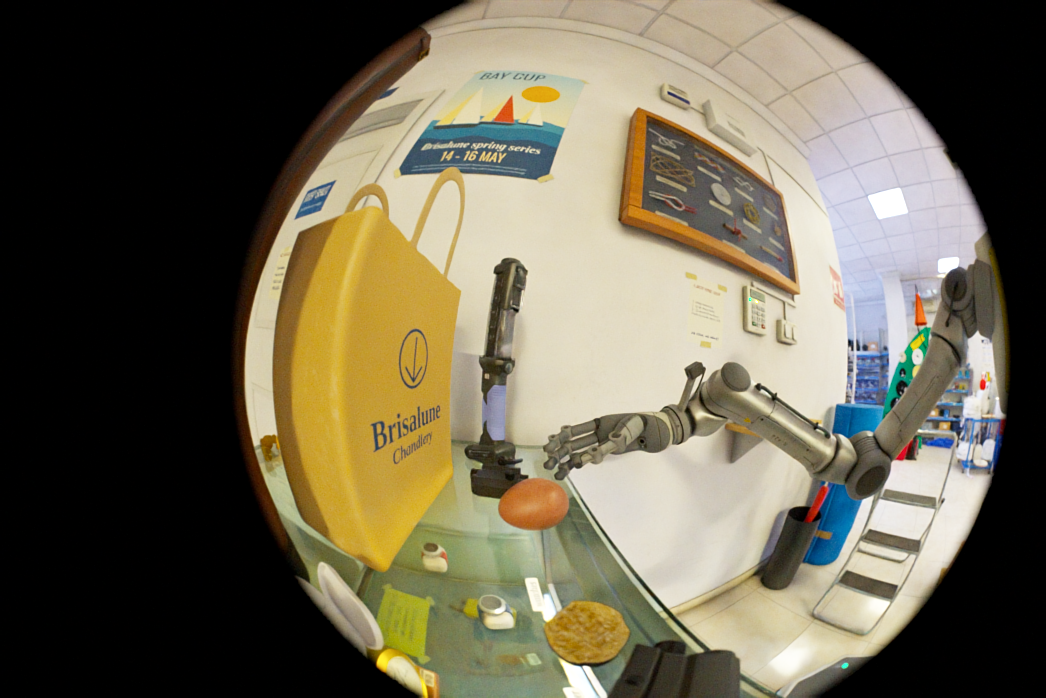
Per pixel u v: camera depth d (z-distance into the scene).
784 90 0.821
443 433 0.290
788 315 1.006
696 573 0.813
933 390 0.173
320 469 0.073
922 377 0.200
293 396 0.066
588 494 0.638
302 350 0.072
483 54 0.390
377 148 0.379
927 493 0.859
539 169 0.578
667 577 0.752
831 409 1.259
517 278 0.389
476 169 0.502
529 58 0.497
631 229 0.692
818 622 0.416
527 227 0.577
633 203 0.621
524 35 0.438
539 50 0.505
